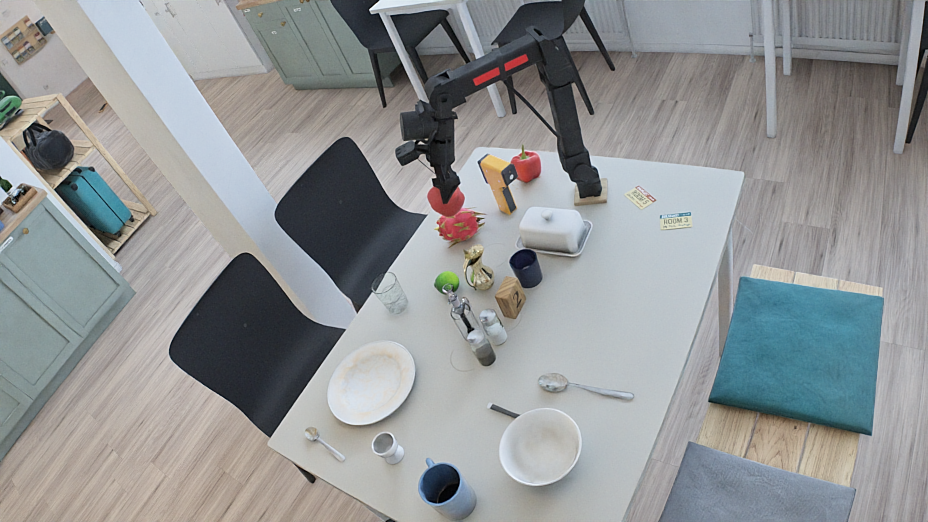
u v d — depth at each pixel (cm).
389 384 129.7
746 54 287.4
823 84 251.8
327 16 369.1
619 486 96.6
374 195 214.2
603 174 151.8
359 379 133.7
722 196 131.8
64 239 298.0
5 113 338.8
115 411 276.0
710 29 289.9
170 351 158.2
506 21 347.6
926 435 139.4
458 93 119.8
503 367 122.8
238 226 199.1
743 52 287.6
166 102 166.6
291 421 132.9
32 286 285.6
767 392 122.1
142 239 391.3
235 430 239.0
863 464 142.7
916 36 171.4
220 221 205.8
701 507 111.3
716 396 127.5
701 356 187.2
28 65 816.2
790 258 198.1
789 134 238.7
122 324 327.7
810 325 127.9
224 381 171.5
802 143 232.4
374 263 210.6
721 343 178.4
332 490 203.1
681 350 109.9
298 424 131.6
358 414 125.6
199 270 334.0
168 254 361.7
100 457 256.8
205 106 177.7
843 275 184.7
